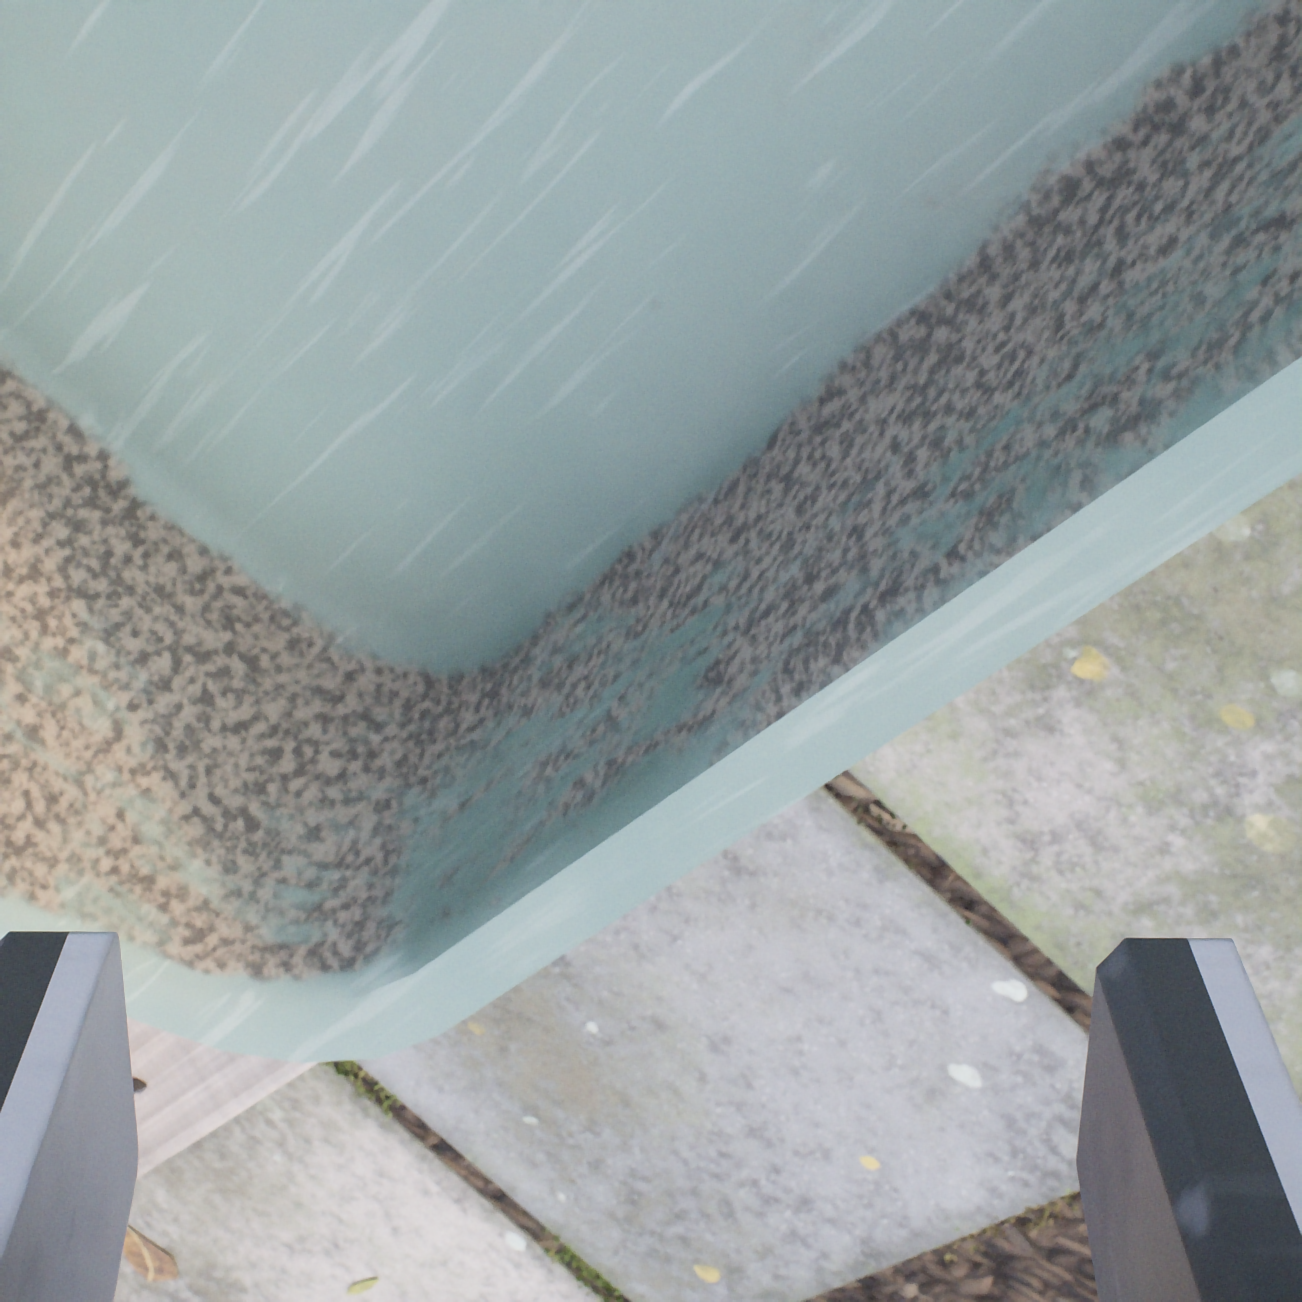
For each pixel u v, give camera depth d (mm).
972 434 391
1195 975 189
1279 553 1524
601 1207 2213
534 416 479
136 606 523
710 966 1962
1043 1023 1850
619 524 483
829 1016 1941
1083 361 372
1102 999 191
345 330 486
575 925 461
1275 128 356
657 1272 2238
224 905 516
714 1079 2043
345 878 511
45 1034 180
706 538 457
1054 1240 1998
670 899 1934
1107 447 357
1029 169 404
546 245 454
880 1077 1960
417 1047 2180
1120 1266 184
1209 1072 177
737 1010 1980
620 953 1996
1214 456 346
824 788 1800
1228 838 1674
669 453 471
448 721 517
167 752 520
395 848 508
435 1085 2203
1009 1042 1877
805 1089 2005
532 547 500
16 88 482
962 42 397
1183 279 359
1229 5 374
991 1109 1930
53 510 522
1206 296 352
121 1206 196
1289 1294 156
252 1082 663
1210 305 350
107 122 478
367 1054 511
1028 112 400
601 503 486
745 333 448
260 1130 2359
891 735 402
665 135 430
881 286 429
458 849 489
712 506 461
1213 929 1728
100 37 467
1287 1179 166
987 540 374
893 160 415
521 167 446
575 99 433
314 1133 2325
